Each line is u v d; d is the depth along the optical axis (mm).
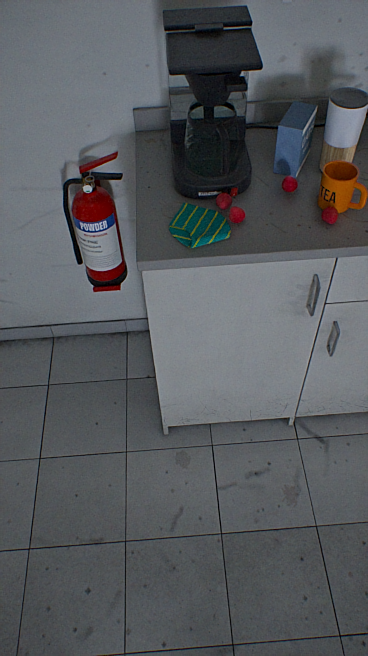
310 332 1418
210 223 1194
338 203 1187
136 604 1527
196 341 1415
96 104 1406
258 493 1722
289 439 1841
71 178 1580
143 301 2035
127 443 1846
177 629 1485
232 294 1276
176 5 1231
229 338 1415
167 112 1418
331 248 1144
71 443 1853
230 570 1577
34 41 1272
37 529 1669
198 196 1244
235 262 1154
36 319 2075
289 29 1290
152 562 1598
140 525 1668
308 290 1284
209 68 1022
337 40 1318
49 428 1892
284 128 1218
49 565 1601
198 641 1465
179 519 1677
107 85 1368
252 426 1874
